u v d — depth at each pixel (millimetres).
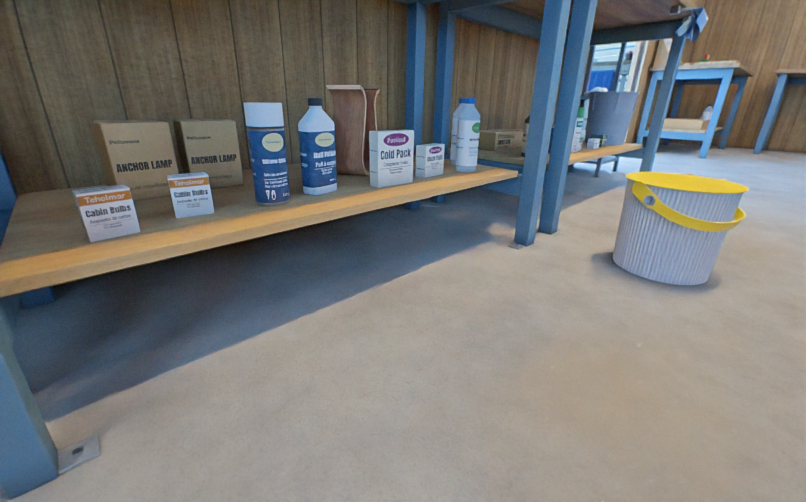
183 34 894
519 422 516
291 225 624
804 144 3857
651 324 756
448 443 482
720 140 4341
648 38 1861
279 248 1102
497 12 1568
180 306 784
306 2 1079
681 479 443
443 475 440
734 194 837
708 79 3994
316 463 451
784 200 1818
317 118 730
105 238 513
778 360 657
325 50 1161
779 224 1436
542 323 752
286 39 1068
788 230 1367
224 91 991
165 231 549
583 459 464
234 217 621
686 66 3192
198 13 904
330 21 1147
